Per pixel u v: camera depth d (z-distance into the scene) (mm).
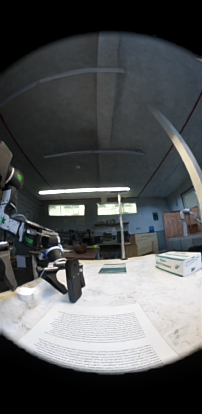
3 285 635
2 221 254
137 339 54
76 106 1231
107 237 4410
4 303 60
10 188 321
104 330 83
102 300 210
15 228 266
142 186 4213
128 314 129
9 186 320
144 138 2009
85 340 53
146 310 143
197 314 64
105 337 64
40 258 306
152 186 4239
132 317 117
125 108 1348
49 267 222
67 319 102
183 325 55
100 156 2333
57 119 1391
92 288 290
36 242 304
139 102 1212
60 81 697
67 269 212
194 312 74
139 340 51
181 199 4199
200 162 2565
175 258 337
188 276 250
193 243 2726
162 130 1747
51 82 656
